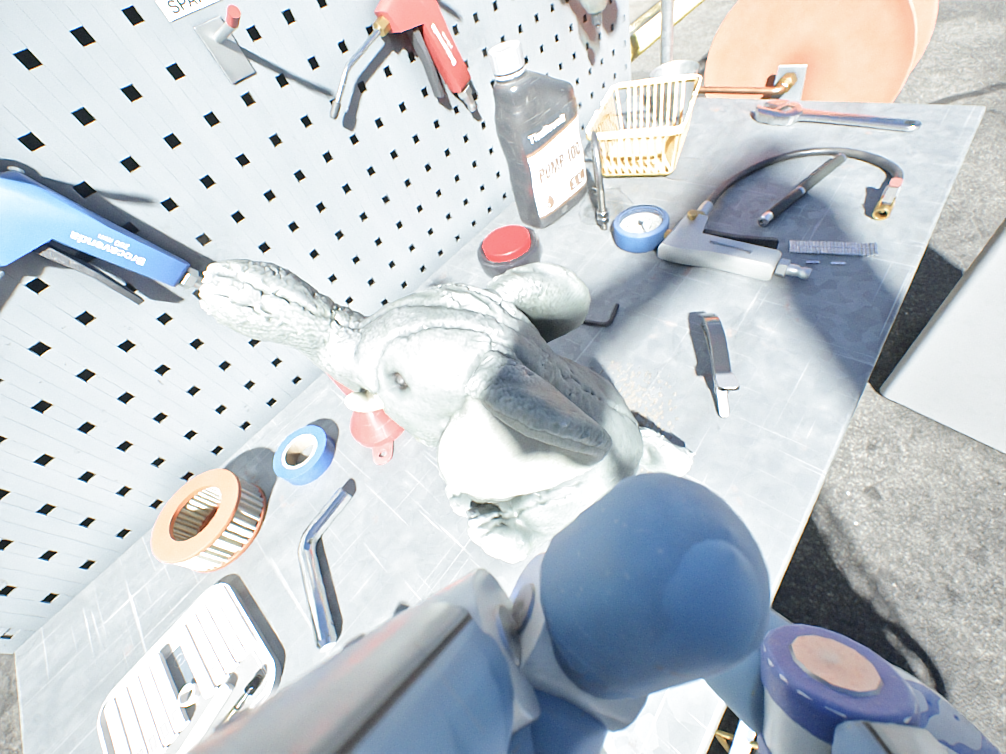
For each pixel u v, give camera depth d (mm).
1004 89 1872
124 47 317
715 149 643
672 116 733
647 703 270
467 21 516
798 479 329
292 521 422
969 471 1018
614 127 706
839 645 63
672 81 654
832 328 403
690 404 391
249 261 227
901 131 558
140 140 342
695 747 252
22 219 295
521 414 203
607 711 51
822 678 57
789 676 58
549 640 50
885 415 1147
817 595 946
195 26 341
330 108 439
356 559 380
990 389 944
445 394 229
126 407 404
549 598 50
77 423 380
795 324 416
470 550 359
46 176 312
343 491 411
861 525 1006
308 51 405
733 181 568
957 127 535
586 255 564
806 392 370
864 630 890
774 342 409
